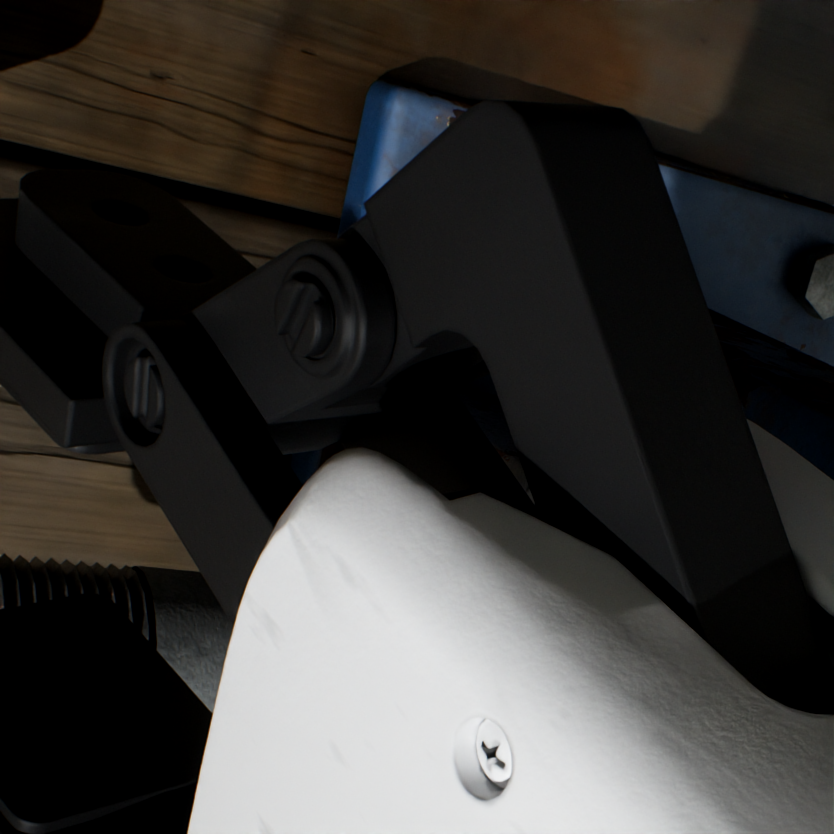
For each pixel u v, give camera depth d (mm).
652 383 111
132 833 181
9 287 154
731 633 110
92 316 152
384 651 109
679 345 114
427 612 106
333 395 130
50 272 156
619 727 99
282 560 117
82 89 276
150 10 276
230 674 125
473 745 106
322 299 124
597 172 113
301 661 116
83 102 277
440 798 107
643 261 114
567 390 112
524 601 105
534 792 101
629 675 102
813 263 340
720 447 114
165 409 136
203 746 194
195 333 138
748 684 104
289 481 133
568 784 99
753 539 114
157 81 282
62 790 180
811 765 100
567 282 110
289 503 131
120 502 311
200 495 135
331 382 128
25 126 274
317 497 114
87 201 159
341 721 114
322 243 125
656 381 111
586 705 100
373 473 113
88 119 279
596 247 111
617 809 97
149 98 282
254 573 120
